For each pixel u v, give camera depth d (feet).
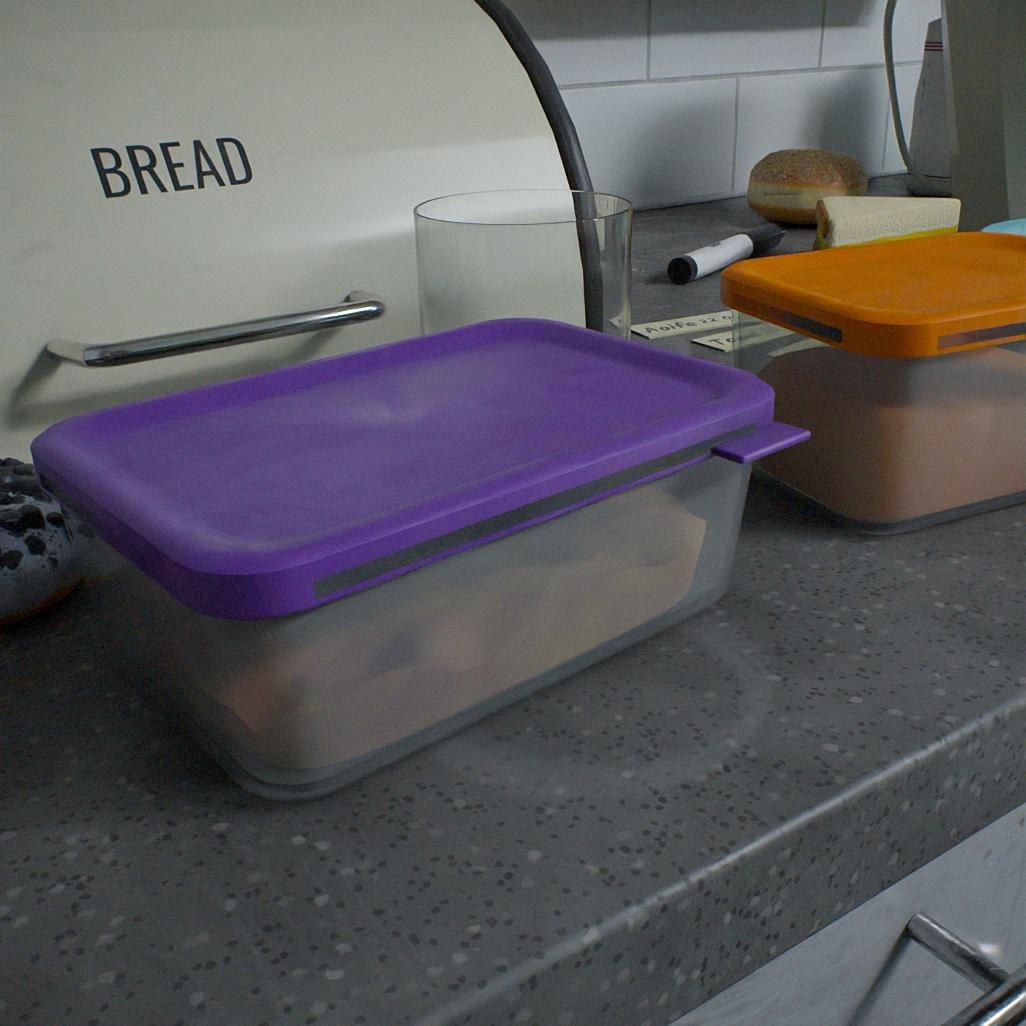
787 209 2.795
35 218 1.337
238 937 0.701
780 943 0.827
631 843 0.772
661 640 1.017
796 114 3.350
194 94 1.476
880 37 3.441
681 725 0.897
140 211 1.400
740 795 0.816
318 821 0.800
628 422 0.947
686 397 1.003
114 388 1.390
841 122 3.466
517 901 0.724
